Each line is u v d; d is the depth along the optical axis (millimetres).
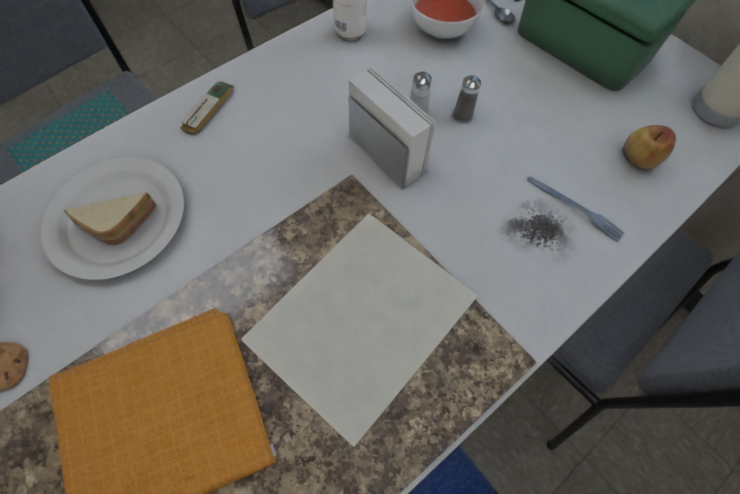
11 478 567
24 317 668
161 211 751
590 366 904
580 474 1242
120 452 570
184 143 816
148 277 699
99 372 616
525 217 751
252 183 778
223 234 733
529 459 1260
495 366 638
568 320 672
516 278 702
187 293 684
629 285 983
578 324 669
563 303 684
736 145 825
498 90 880
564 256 719
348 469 578
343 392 620
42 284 692
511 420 1307
